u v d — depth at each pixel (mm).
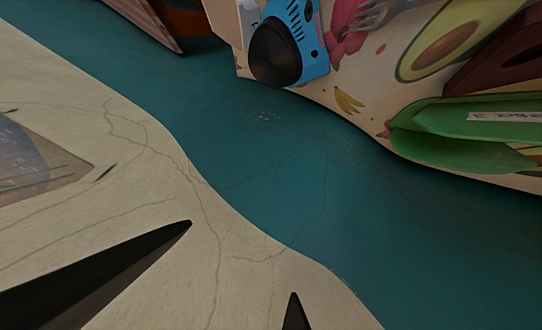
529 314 187
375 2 165
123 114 345
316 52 194
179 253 181
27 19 531
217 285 164
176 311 158
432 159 182
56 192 232
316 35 192
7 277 186
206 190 244
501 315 182
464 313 178
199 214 217
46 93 358
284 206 239
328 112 364
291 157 287
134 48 566
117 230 200
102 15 668
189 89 440
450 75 174
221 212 226
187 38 741
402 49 173
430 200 245
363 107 261
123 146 286
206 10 244
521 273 205
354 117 304
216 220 217
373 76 202
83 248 192
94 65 453
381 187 257
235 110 353
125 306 164
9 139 283
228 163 275
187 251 182
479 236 221
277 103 369
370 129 290
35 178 244
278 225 222
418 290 179
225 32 244
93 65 452
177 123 337
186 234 194
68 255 190
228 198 241
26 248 198
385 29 170
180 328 153
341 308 161
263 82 252
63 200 226
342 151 300
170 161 270
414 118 174
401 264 189
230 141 302
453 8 153
